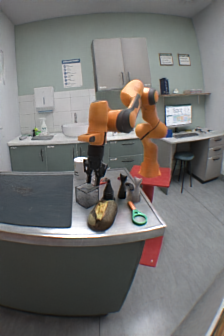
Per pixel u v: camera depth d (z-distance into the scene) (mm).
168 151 1825
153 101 843
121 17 2272
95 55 2097
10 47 2417
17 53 2628
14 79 2543
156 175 1040
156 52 2212
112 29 2320
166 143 1884
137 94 739
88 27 2388
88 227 524
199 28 1857
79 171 949
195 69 2078
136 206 587
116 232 461
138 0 1866
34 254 551
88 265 514
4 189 875
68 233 507
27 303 599
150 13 2163
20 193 823
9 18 2343
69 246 521
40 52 2558
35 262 555
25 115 2669
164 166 1922
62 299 554
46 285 559
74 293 539
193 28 2004
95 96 2455
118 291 499
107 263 499
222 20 1216
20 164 2124
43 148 2050
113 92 2399
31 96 2629
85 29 2400
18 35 2603
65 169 2019
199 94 1917
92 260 509
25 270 569
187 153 1833
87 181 691
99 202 603
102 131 650
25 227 557
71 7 2174
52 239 493
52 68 2543
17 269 577
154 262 882
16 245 562
